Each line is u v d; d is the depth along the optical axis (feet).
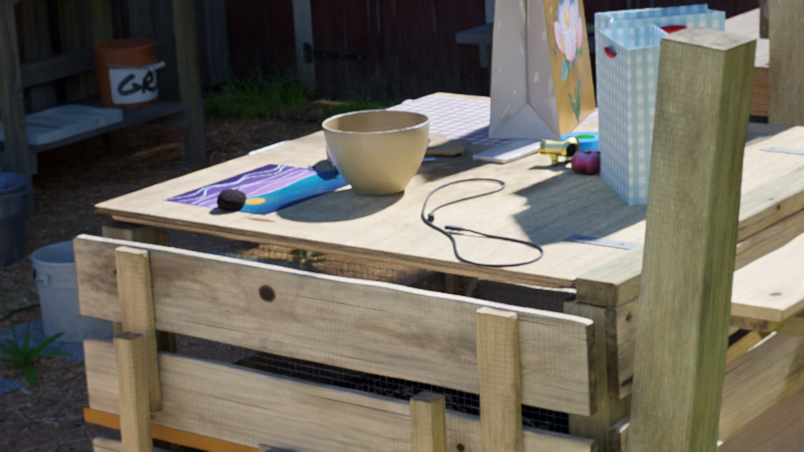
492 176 11.345
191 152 25.161
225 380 10.571
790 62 12.390
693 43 7.987
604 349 9.332
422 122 11.203
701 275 8.210
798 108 12.430
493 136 12.232
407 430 9.879
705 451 8.616
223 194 10.914
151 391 10.850
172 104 24.988
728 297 8.451
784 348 10.719
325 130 10.976
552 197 10.817
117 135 26.089
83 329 18.421
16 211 21.041
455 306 9.502
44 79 25.515
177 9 24.704
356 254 10.239
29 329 18.923
